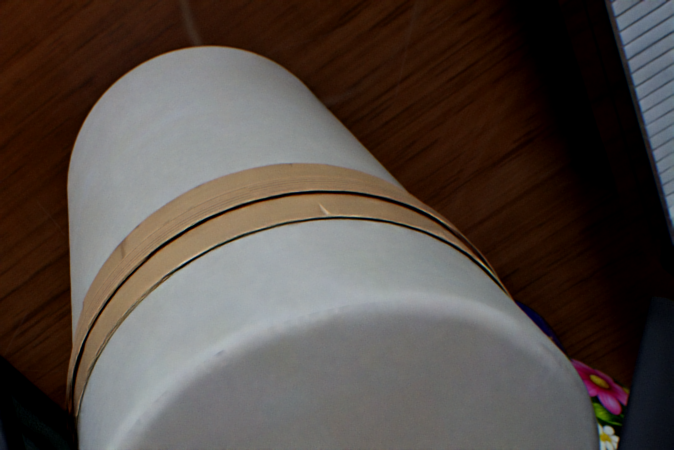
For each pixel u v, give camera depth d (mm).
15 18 201
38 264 238
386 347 102
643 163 192
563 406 112
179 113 169
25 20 202
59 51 207
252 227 117
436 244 119
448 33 220
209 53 204
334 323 99
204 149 149
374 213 120
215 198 127
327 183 126
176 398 101
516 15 220
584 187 253
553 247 263
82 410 126
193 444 106
